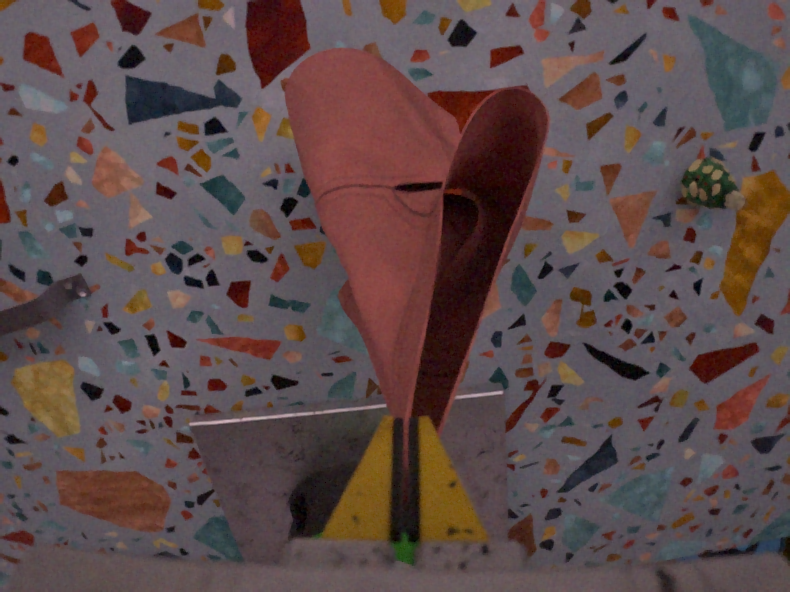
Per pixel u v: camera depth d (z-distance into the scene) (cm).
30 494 56.5
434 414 16.5
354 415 49.1
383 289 15.5
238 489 53.3
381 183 21.3
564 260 44.1
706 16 35.6
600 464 54.0
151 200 41.8
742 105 38.3
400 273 16.0
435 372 20.8
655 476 55.0
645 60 37.1
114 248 43.6
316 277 44.8
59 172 40.7
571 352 48.0
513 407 50.7
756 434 52.7
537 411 50.9
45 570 5.6
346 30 36.5
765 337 47.5
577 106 38.7
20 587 5.4
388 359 13.3
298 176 41.1
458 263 29.8
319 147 24.5
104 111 38.7
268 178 41.1
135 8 35.6
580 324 46.8
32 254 43.7
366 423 49.5
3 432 52.5
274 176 41.1
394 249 17.3
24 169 40.5
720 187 36.5
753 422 52.0
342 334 47.2
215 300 45.7
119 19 35.9
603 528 58.4
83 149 39.9
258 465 51.8
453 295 26.6
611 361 48.5
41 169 40.6
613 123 39.2
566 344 47.6
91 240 43.2
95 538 59.4
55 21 35.7
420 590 5.5
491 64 37.5
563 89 38.2
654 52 36.9
